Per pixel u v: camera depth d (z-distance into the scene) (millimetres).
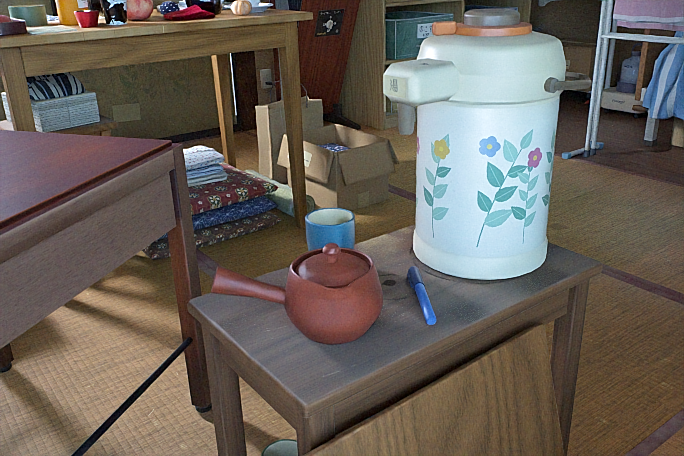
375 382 668
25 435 1279
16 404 1371
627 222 2191
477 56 741
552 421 832
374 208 2380
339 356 690
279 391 652
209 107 3364
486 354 758
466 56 746
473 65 743
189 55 1801
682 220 2194
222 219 2092
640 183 2551
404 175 2725
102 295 1811
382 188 2423
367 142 2470
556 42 771
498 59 736
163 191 1116
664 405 1310
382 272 871
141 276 1914
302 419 653
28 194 879
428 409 700
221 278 690
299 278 685
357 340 718
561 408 957
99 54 1658
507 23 775
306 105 2610
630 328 1579
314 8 3051
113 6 1707
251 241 2131
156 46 1739
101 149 1083
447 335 725
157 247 1993
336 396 638
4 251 782
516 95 747
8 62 1541
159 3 3058
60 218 867
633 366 1435
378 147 2340
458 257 839
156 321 1672
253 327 750
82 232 930
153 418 1317
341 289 659
